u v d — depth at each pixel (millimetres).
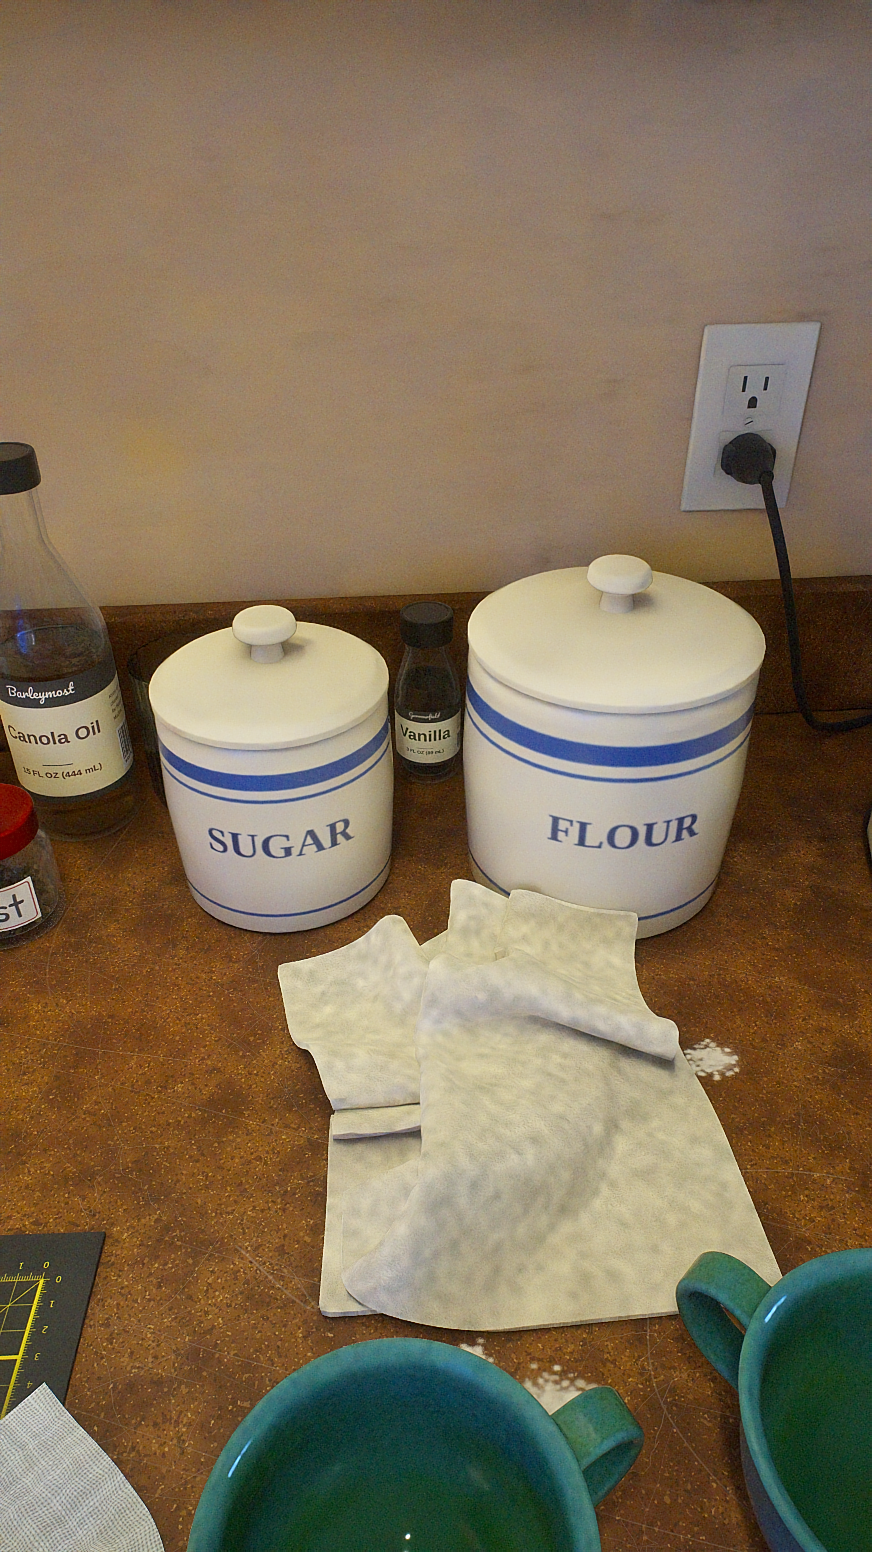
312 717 531
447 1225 419
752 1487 335
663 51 564
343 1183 468
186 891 629
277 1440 334
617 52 563
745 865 646
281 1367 409
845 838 666
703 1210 455
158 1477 379
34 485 563
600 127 581
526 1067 494
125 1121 499
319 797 549
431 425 663
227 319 620
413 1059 512
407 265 611
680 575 735
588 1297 426
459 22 550
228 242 597
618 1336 418
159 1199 466
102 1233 451
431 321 629
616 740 512
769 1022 546
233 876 575
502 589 590
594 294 628
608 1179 467
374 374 643
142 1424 393
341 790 555
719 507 704
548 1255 439
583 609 551
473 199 595
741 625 552
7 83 549
